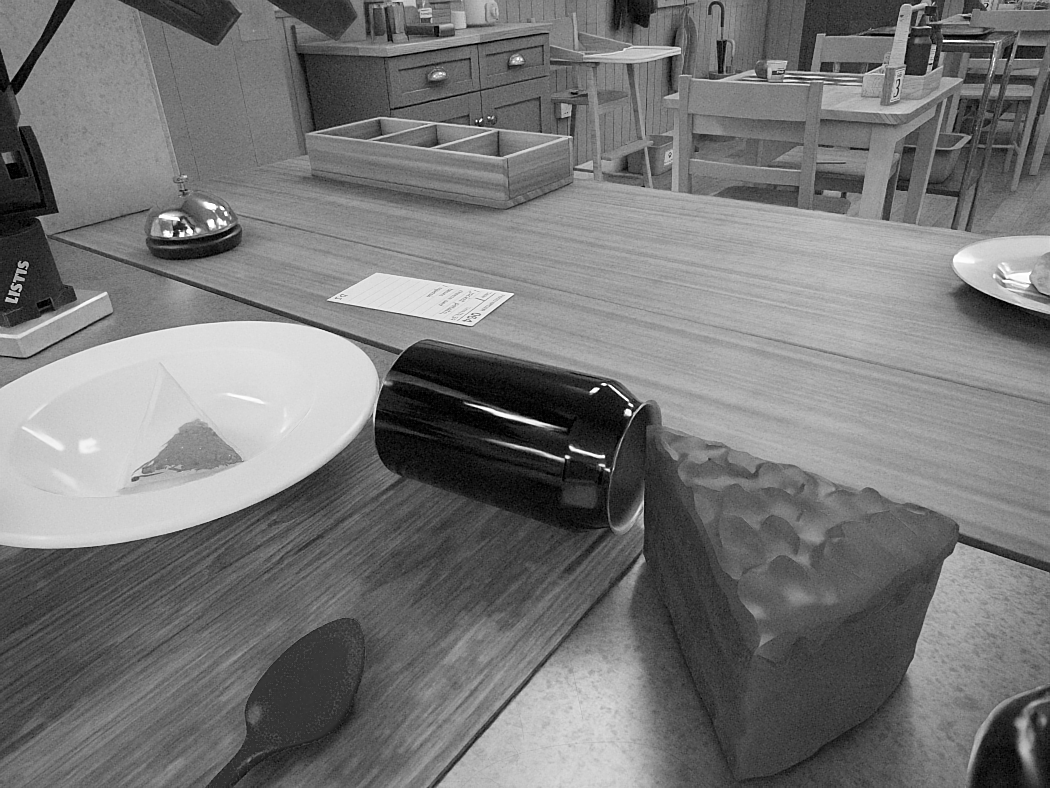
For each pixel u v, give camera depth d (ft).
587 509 0.984
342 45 8.394
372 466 1.254
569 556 1.046
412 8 9.555
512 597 0.982
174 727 0.832
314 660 0.872
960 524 1.083
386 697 0.855
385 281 2.006
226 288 2.015
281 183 2.997
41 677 0.899
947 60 17.063
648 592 0.991
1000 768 0.668
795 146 10.635
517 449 0.992
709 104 6.623
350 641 0.885
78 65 2.432
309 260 2.184
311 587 1.013
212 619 0.969
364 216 2.551
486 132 2.876
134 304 1.941
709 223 2.337
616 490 1.139
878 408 1.364
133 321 1.845
